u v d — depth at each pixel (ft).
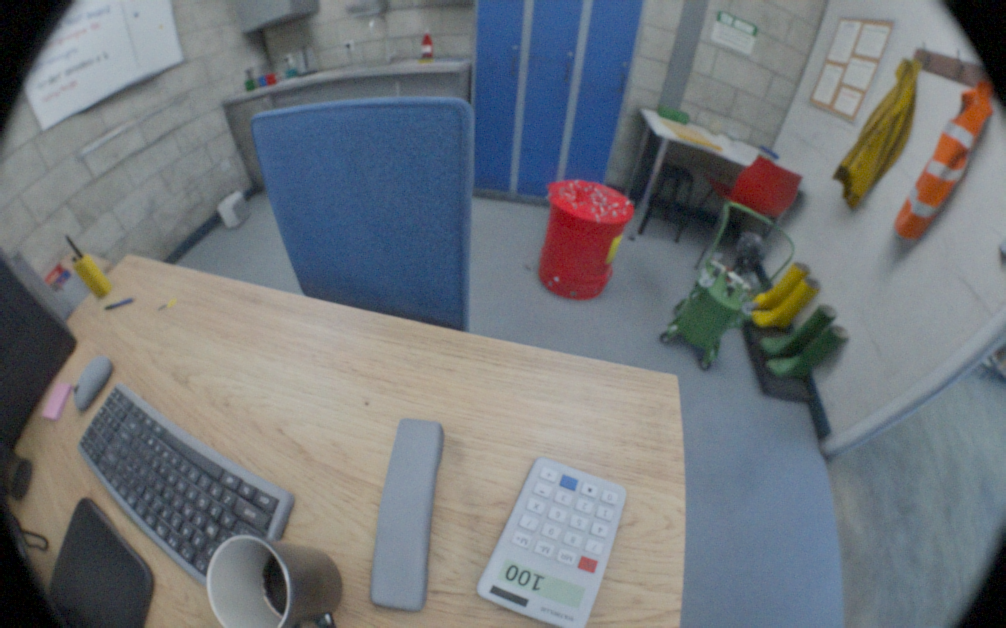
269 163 1.331
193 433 0.865
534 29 3.948
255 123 1.183
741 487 3.001
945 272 1.504
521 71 4.585
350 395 1.083
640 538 0.817
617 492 0.884
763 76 4.189
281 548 0.508
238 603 0.425
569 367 1.235
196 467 0.749
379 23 5.022
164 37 2.565
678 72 4.849
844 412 2.980
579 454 1.006
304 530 0.750
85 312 1.148
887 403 2.244
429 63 4.609
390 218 1.438
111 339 1.055
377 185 1.319
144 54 2.364
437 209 1.336
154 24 2.177
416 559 0.668
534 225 6.210
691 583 2.329
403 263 1.602
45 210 1.630
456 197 1.296
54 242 1.963
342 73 4.456
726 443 3.401
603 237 4.002
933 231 1.642
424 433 0.916
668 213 6.807
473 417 1.075
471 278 5.055
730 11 3.469
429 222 1.390
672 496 0.905
